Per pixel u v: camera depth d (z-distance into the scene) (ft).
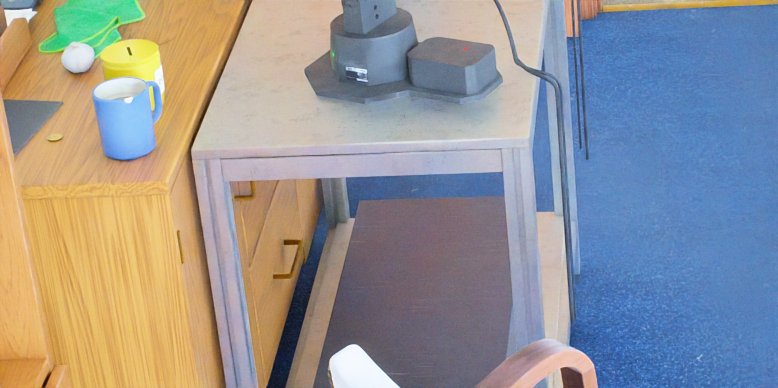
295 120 10.449
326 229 14.968
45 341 9.516
